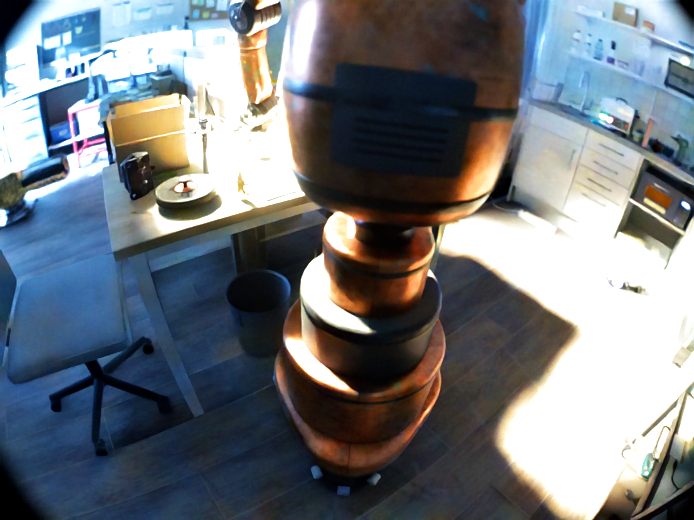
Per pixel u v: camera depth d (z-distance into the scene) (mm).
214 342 1395
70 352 721
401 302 695
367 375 745
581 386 1314
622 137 1813
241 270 1657
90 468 834
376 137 413
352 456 821
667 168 1582
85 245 1821
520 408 1236
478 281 1874
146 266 732
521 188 2606
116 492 798
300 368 765
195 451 998
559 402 1251
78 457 849
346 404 744
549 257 2136
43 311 796
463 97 379
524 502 912
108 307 863
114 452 914
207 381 1237
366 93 383
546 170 2377
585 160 2095
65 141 3007
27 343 690
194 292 1619
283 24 4314
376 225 655
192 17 3506
